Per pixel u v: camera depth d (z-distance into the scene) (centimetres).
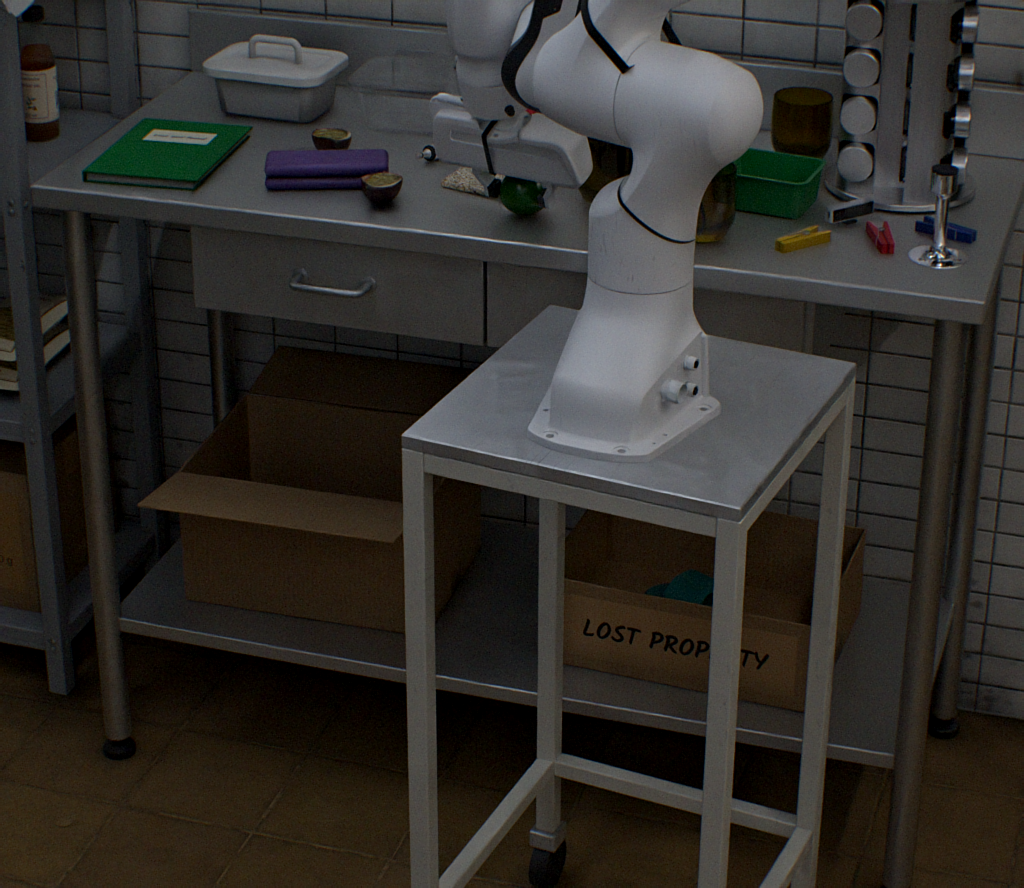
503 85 266.0
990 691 341.3
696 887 306.6
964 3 275.0
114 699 328.3
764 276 267.8
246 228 286.2
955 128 280.4
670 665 307.5
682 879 308.2
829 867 310.4
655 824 319.2
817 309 274.2
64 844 314.1
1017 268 312.5
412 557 248.2
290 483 345.8
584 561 327.0
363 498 312.9
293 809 321.9
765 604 326.3
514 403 248.8
